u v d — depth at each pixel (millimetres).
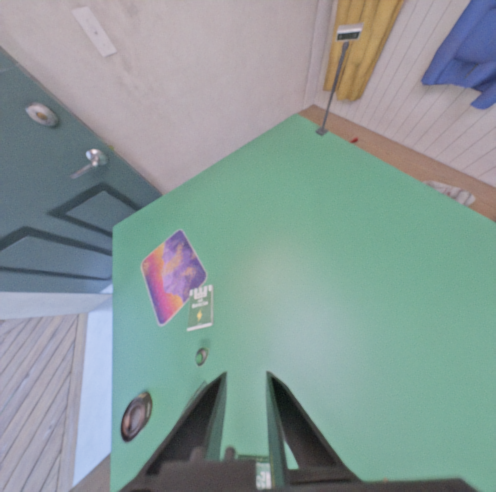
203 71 821
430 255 444
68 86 600
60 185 611
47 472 835
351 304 417
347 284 443
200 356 362
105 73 632
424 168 883
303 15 934
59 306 1031
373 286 430
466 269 413
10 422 979
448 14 642
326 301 431
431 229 479
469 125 734
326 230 537
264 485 286
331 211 571
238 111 1090
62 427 920
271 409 60
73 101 630
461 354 338
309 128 858
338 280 452
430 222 490
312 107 1428
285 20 894
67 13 506
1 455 903
